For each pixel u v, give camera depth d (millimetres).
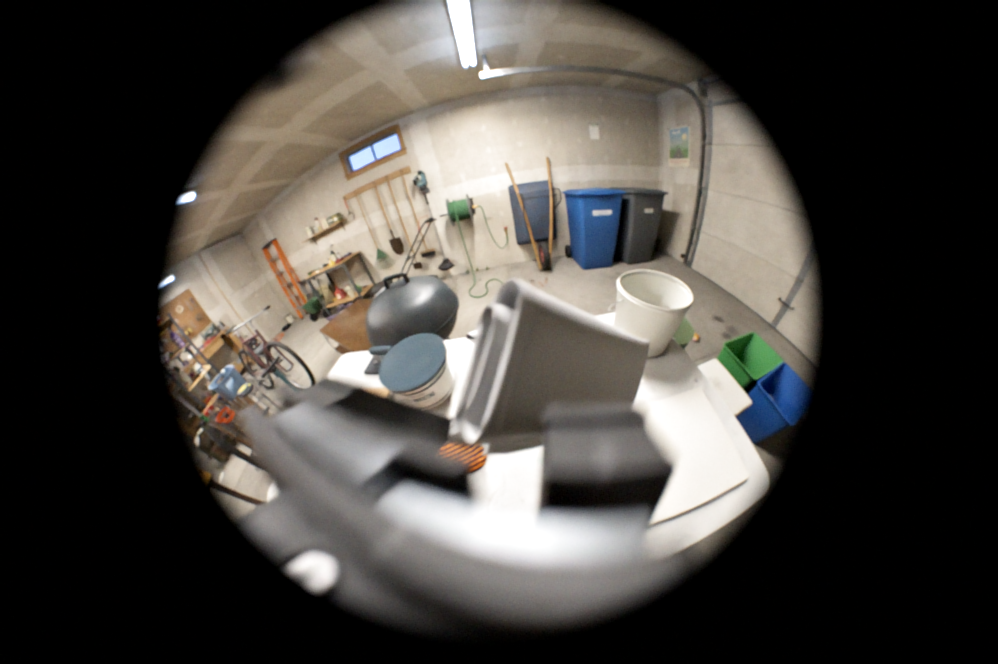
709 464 177
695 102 878
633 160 1940
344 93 836
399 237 2622
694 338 1102
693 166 1372
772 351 533
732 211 1078
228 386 688
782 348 671
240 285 2246
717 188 1157
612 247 2125
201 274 1443
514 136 1903
